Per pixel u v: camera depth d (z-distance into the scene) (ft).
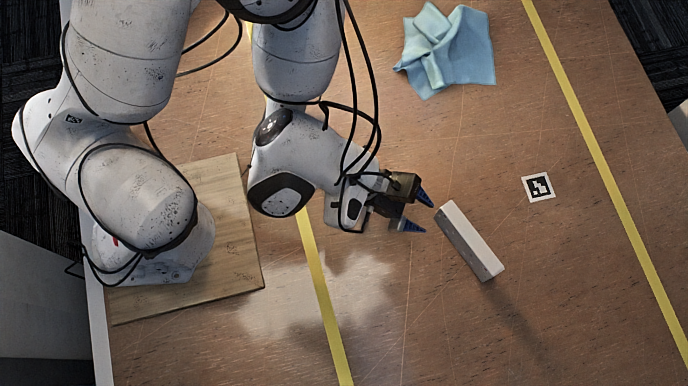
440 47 3.491
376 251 3.167
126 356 2.909
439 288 3.103
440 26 3.595
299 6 1.577
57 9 6.753
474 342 3.003
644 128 3.525
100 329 2.962
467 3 3.830
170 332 2.962
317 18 1.831
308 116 2.404
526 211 3.289
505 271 3.153
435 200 3.293
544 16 3.816
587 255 3.205
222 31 3.670
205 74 3.546
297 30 1.844
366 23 3.736
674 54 6.858
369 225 3.221
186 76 3.535
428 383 2.918
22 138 1.980
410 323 3.027
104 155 1.912
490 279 3.132
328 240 3.179
